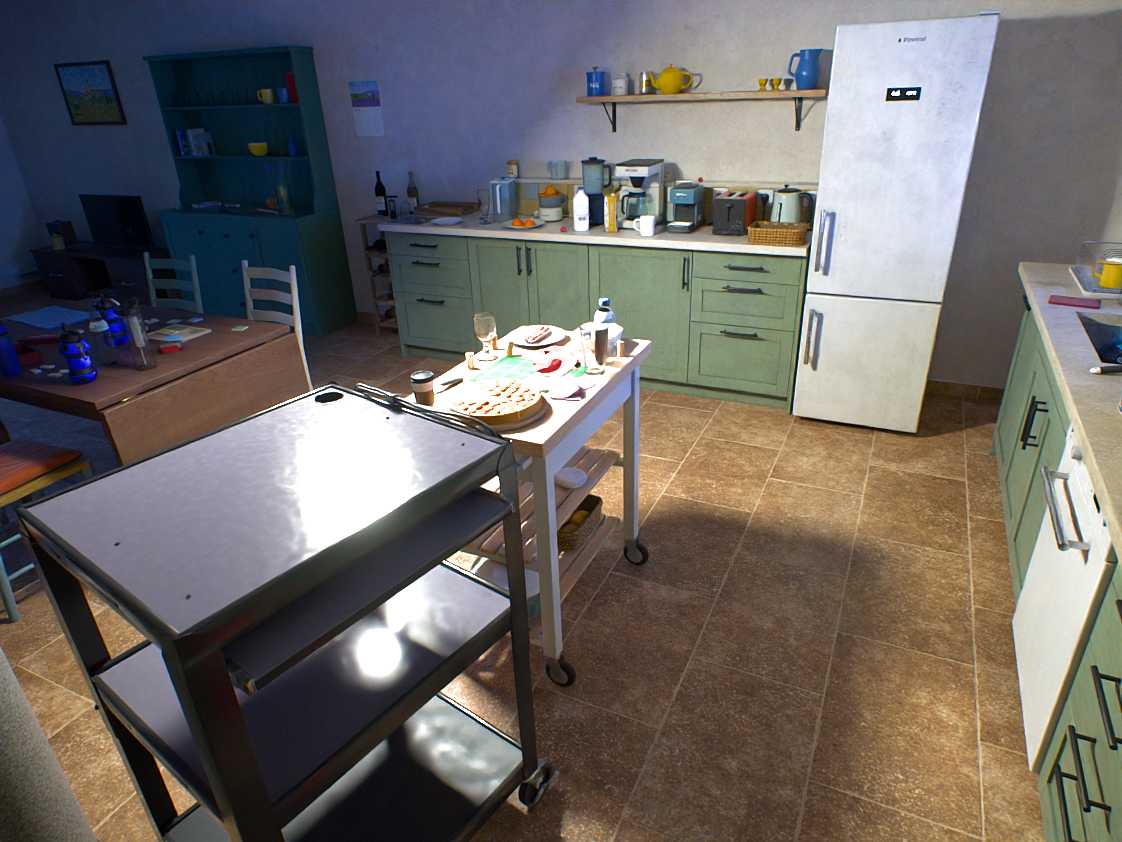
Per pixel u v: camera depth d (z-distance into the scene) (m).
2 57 6.294
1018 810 1.783
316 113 5.007
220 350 2.887
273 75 5.097
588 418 2.099
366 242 5.053
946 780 1.865
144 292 6.096
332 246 5.345
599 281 4.048
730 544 2.832
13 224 6.864
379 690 1.334
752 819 1.787
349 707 1.300
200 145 5.431
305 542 1.107
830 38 3.581
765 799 1.835
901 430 3.558
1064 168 3.390
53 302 6.621
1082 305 2.455
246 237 5.266
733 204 3.688
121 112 5.909
